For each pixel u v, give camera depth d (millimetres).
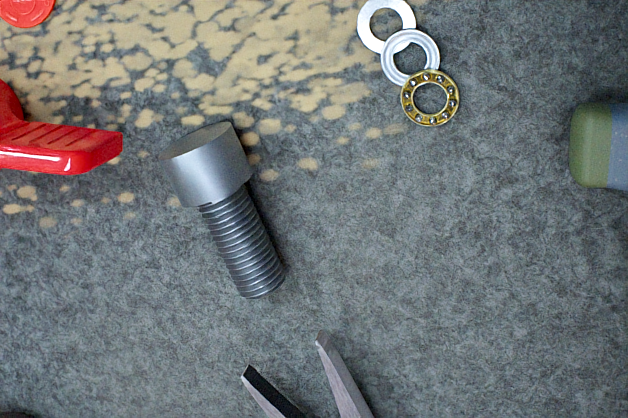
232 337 380
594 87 305
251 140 350
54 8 359
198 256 373
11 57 372
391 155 335
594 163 284
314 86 336
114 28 353
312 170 347
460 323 347
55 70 368
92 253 389
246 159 339
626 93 302
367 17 320
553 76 308
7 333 417
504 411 352
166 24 346
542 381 343
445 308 347
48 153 326
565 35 303
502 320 341
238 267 345
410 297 350
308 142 344
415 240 342
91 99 367
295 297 365
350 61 329
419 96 325
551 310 334
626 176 282
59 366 414
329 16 327
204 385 392
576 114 290
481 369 350
